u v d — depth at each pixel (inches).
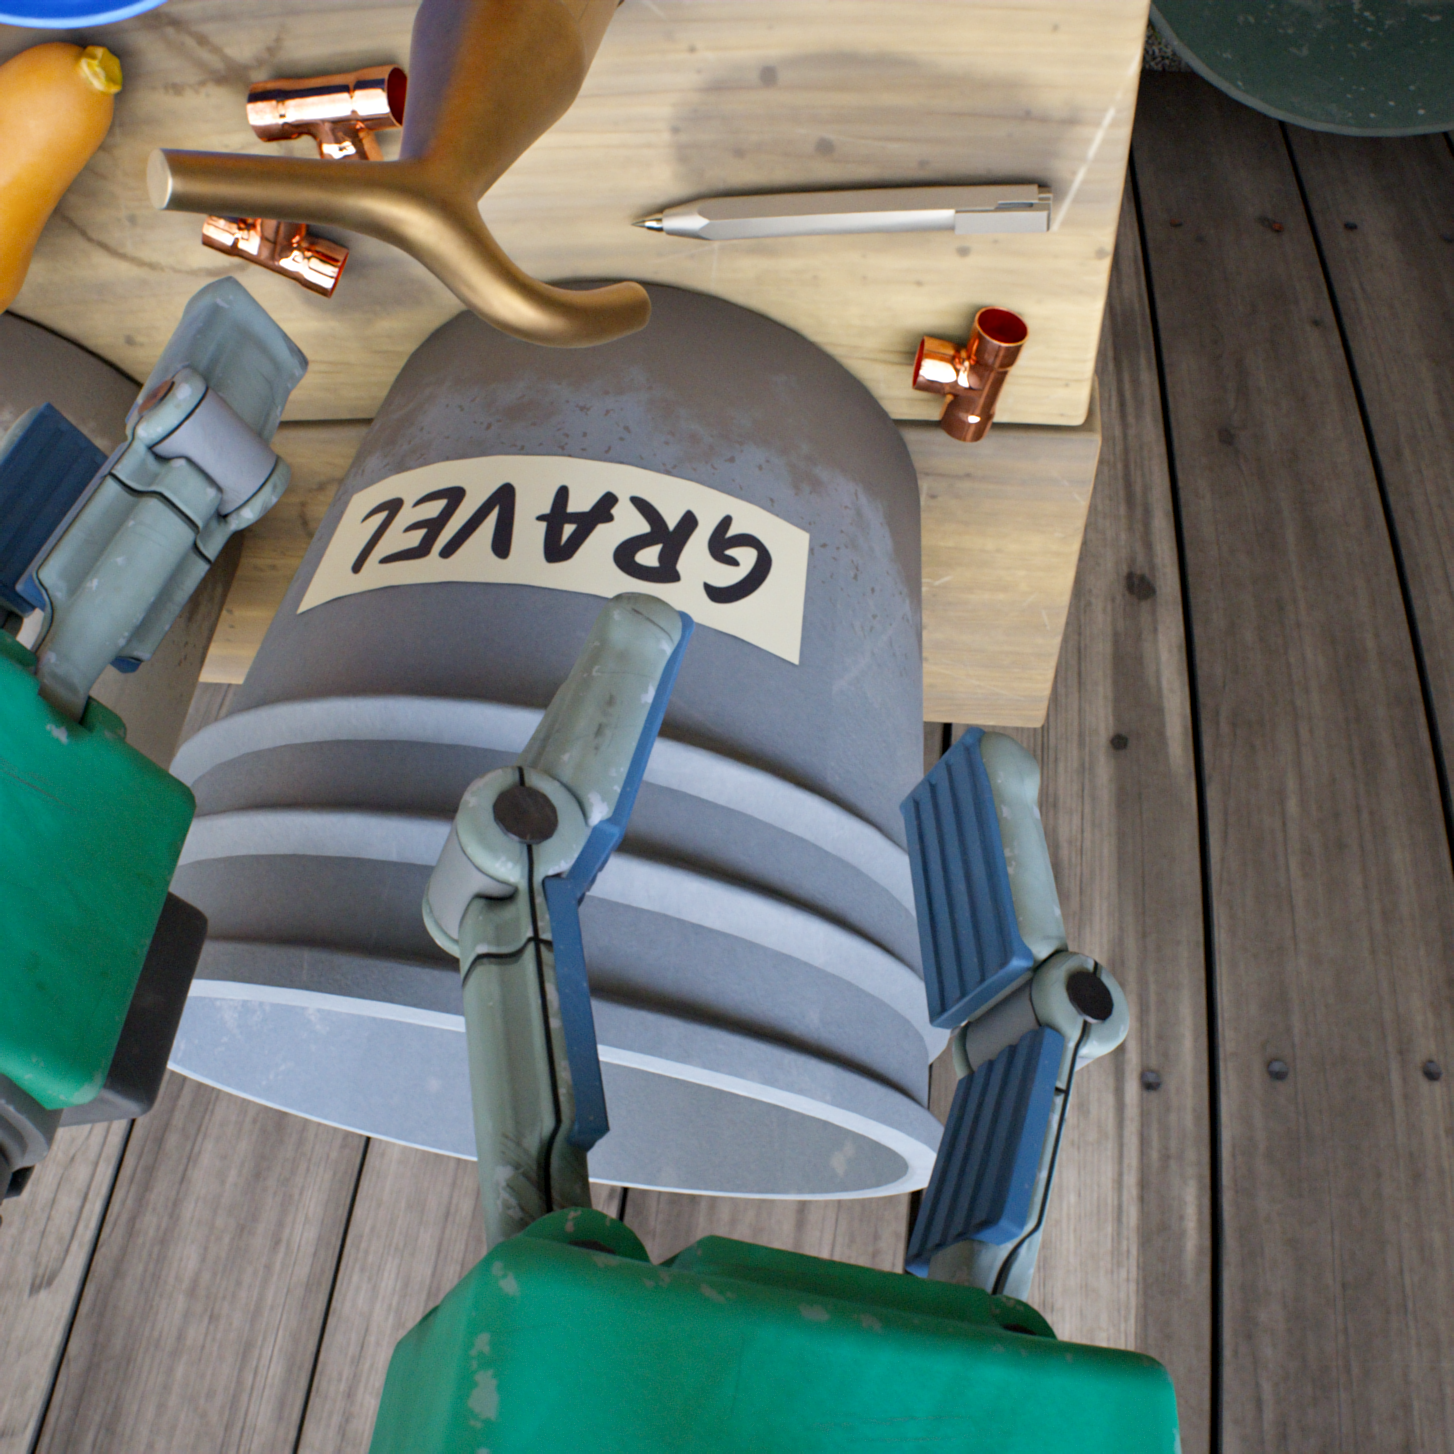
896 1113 10.13
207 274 14.39
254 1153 21.91
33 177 11.53
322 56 11.43
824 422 13.62
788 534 12.34
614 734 5.65
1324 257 31.68
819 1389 3.53
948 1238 5.23
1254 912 22.06
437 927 5.49
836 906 10.68
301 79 11.42
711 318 13.50
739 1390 3.43
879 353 14.36
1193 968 21.70
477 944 4.98
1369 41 29.89
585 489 11.70
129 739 15.81
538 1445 3.09
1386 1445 16.99
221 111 12.13
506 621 10.75
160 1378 19.77
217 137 12.46
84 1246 21.14
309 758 10.18
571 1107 4.42
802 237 12.95
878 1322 3.79
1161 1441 3.89
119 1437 19.25
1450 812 22.64
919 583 15.23
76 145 11.48
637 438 12.19
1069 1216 19.68
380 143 12.39
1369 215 32.49
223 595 19.03
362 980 8.53
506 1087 4.59
